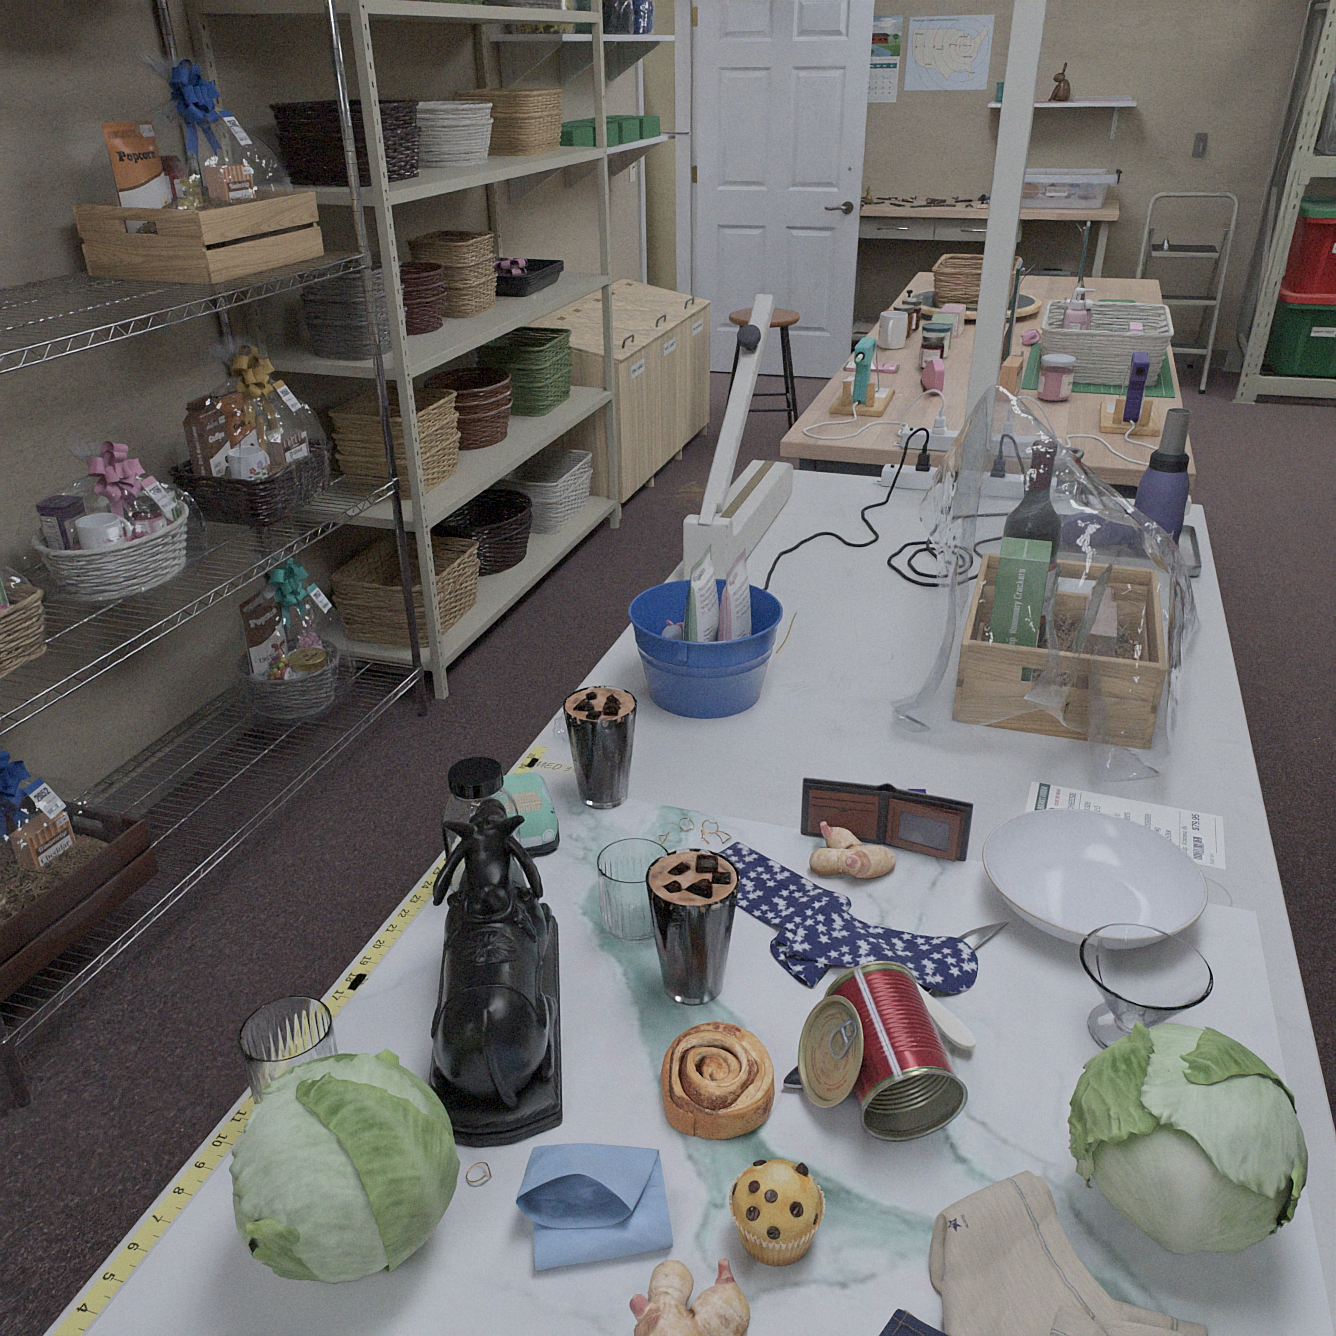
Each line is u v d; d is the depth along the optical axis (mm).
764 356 6891
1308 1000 2382
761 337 2070
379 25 3533
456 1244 901
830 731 1571
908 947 1183
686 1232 907
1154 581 1705
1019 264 3236
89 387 2665
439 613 3568
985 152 6829
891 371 3289
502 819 1094
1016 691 1541
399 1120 826
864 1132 988
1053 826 1313
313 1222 789
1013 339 3644
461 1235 908
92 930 2606
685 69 6345
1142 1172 832
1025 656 1515
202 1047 2296
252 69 3036
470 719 3405
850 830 1339
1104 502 2344
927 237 6610
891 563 2065
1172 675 1701
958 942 1178
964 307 3711
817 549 2144
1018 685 1536
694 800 1429
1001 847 1280
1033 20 2114
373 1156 804
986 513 2280
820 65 6124
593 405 4331
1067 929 1137
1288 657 3696
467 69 4050
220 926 2610
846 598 1951
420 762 3201
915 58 6726
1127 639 1717
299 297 3336
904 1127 986
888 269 7279
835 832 1312
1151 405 2726
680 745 1543
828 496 2397
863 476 2506
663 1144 979
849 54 6065
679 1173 954
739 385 2039
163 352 2866
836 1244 898
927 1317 847
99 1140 2107
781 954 1178
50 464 2591
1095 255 6820
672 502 5026
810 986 1139
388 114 3008
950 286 3861
